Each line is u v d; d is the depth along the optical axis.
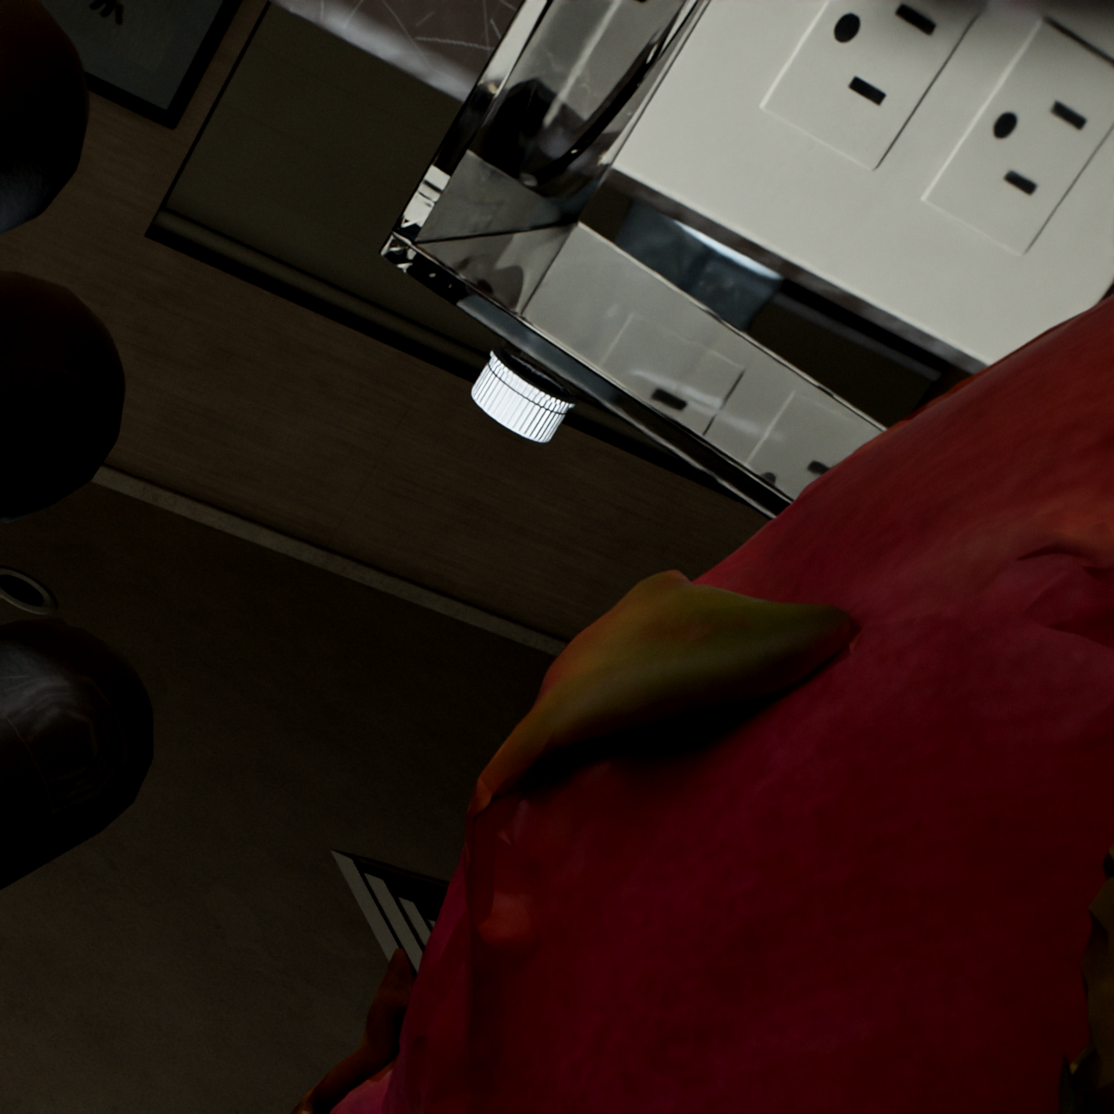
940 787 0.076
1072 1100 0.065
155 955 3.810
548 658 6.073
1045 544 0.076
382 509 5.702
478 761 5.237
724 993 0.083
